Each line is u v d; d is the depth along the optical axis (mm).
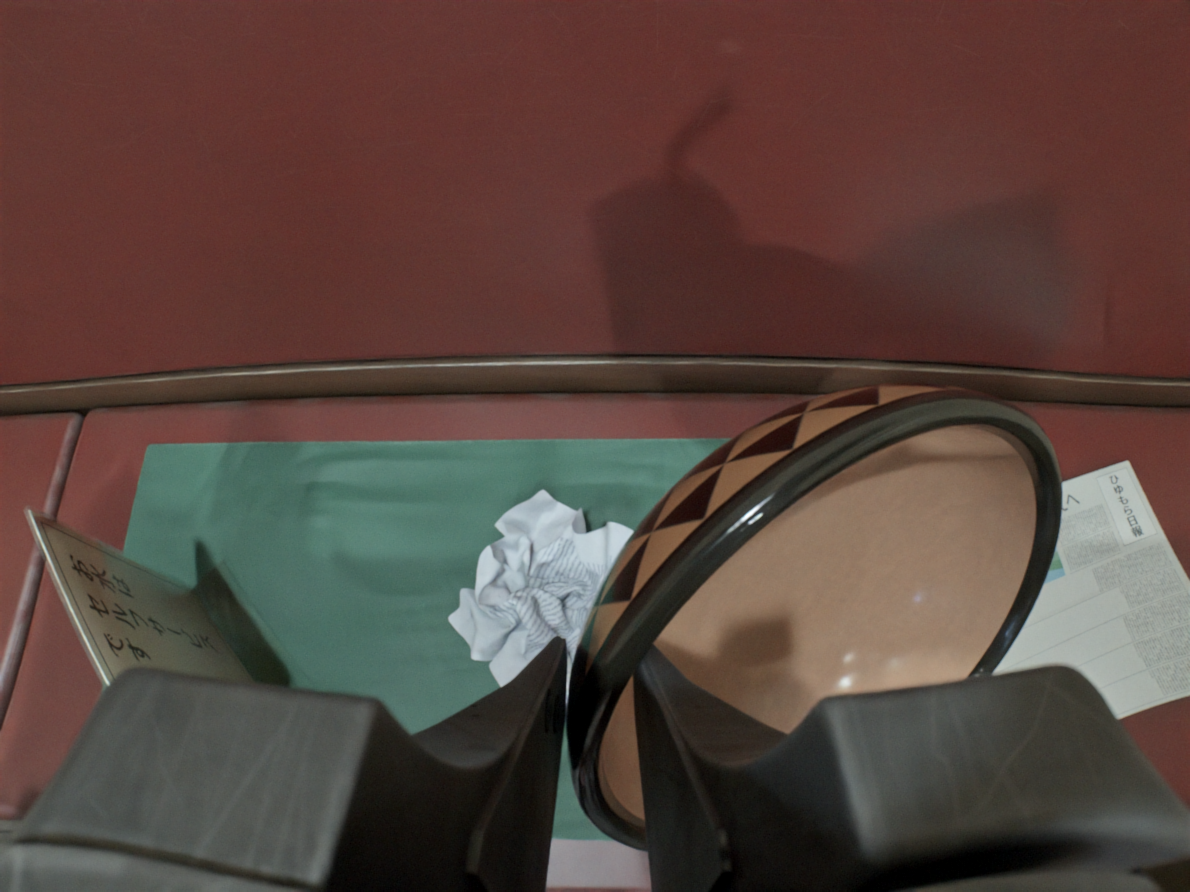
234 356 466
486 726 80
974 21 206
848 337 439
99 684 416
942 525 165
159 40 216
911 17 209
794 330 435
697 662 169
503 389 520
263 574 452
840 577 176
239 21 213
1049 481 129
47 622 436
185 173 290
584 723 114
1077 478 455
